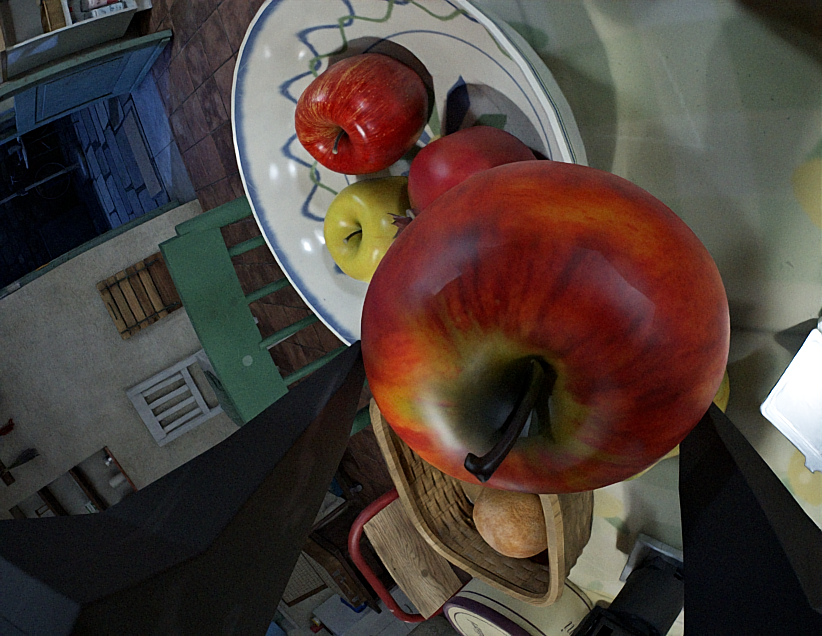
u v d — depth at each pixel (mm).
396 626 3629
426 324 73
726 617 63
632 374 64
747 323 230
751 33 154
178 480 63
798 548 54
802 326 204
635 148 231
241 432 73
